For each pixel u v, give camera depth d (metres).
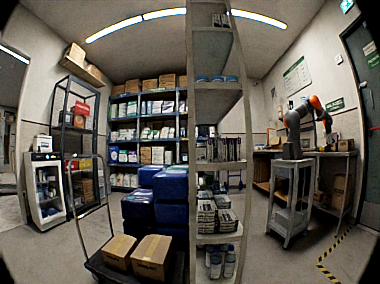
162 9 1.402
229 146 0.661
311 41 1.086
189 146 0.630
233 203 2.289
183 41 2.126
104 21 1.335
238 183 3.210
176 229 1.003
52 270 0.375
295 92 1.848
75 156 0.662
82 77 1.895
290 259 0.682
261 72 2.915
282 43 1.727
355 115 0.533
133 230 1.014
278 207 1.752
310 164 0.872
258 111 3.233
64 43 1.272
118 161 3.022
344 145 0.619
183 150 3.340
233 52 2.354
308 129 1.562
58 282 0.321
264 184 2.539
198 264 0.808
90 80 2.147
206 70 1.152
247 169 0.606
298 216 0.914
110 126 3.222
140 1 1.198
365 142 0.370
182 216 1.000
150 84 3.007
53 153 1.068
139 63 2.673
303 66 1.473
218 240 0.605
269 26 1.465
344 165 0.767
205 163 0.625
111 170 3.224
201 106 1.010
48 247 0.568
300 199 1.398
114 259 0.629
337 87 0.804
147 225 1.029
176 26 1.760
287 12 1.040
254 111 3.242
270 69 2.665
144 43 2.075
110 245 0.708
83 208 1.566
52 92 1.270
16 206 0.625
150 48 2.240
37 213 0.682
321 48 0.917
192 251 0.609
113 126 3.288
